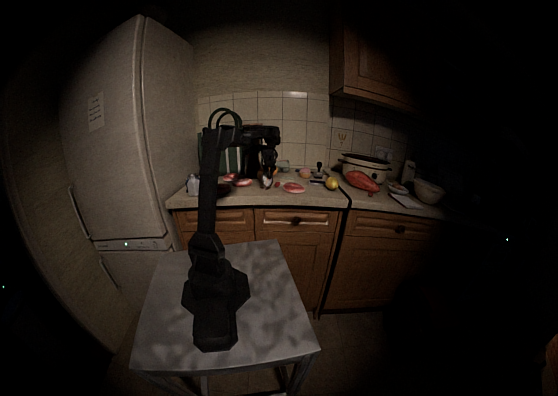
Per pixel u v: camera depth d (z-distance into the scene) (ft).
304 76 2.589
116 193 2.081
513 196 3.032
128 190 2.075
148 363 1.128
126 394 2.488
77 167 1.690
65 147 1.403
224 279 1.524
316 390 2.985
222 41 1.988
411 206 2.340
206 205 1.332
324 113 3.073
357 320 4.233
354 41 1.390
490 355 2.464
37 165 1.026
